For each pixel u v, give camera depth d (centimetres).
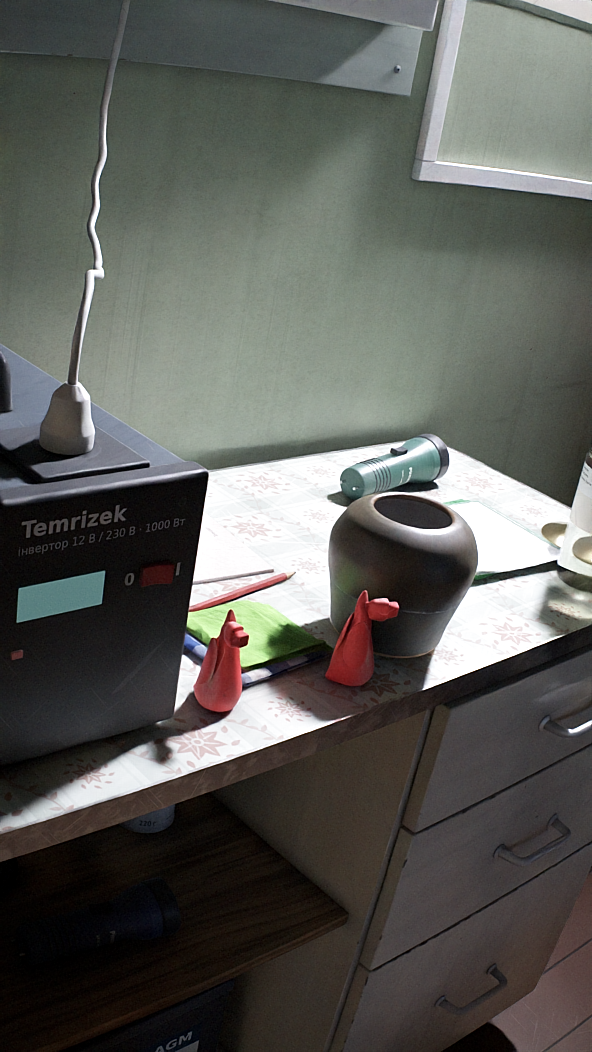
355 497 126.0
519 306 156.7
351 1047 114.6
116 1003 91.2
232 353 125.6
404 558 90.1
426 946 114.3
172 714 80.8
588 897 182.3
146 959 97.1
